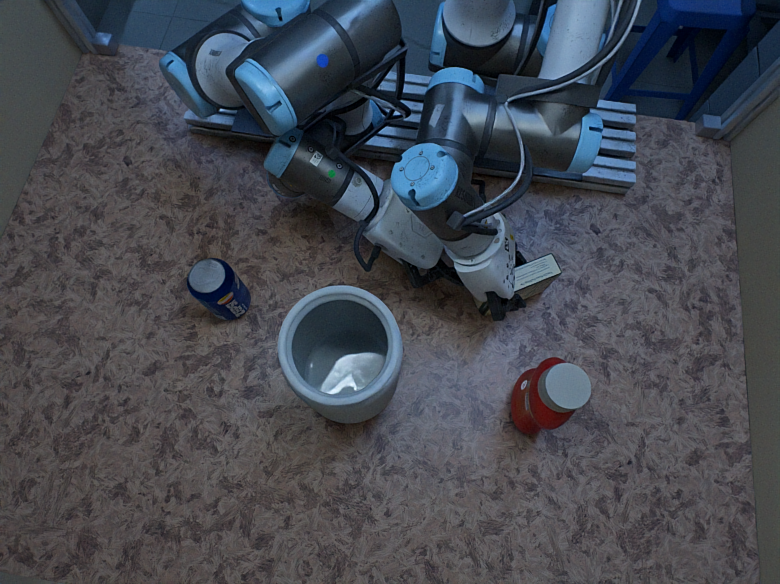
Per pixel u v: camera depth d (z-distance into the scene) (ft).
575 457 2.383
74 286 2.634
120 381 2.479
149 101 3.006
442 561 2.239
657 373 2.513
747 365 2.513
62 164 2.865
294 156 1.979
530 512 2.305
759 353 2.442
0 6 2.498
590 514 2.305
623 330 2.581
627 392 2.482
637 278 2.672
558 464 2.372
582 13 1.574
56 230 2.734
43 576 2.208
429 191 1.547
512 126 1.681
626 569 2.234
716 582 2.221
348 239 2.731
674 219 2.784
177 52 2.138
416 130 2.894
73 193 2.807
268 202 2.798
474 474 2.355
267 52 1.578
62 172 2.848
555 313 2.607
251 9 2.183
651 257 2.711
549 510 2.309
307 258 2.694
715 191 2.842
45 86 2.862
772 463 2.256
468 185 1.676
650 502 2.323
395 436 2.407
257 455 2.375
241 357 2.522
